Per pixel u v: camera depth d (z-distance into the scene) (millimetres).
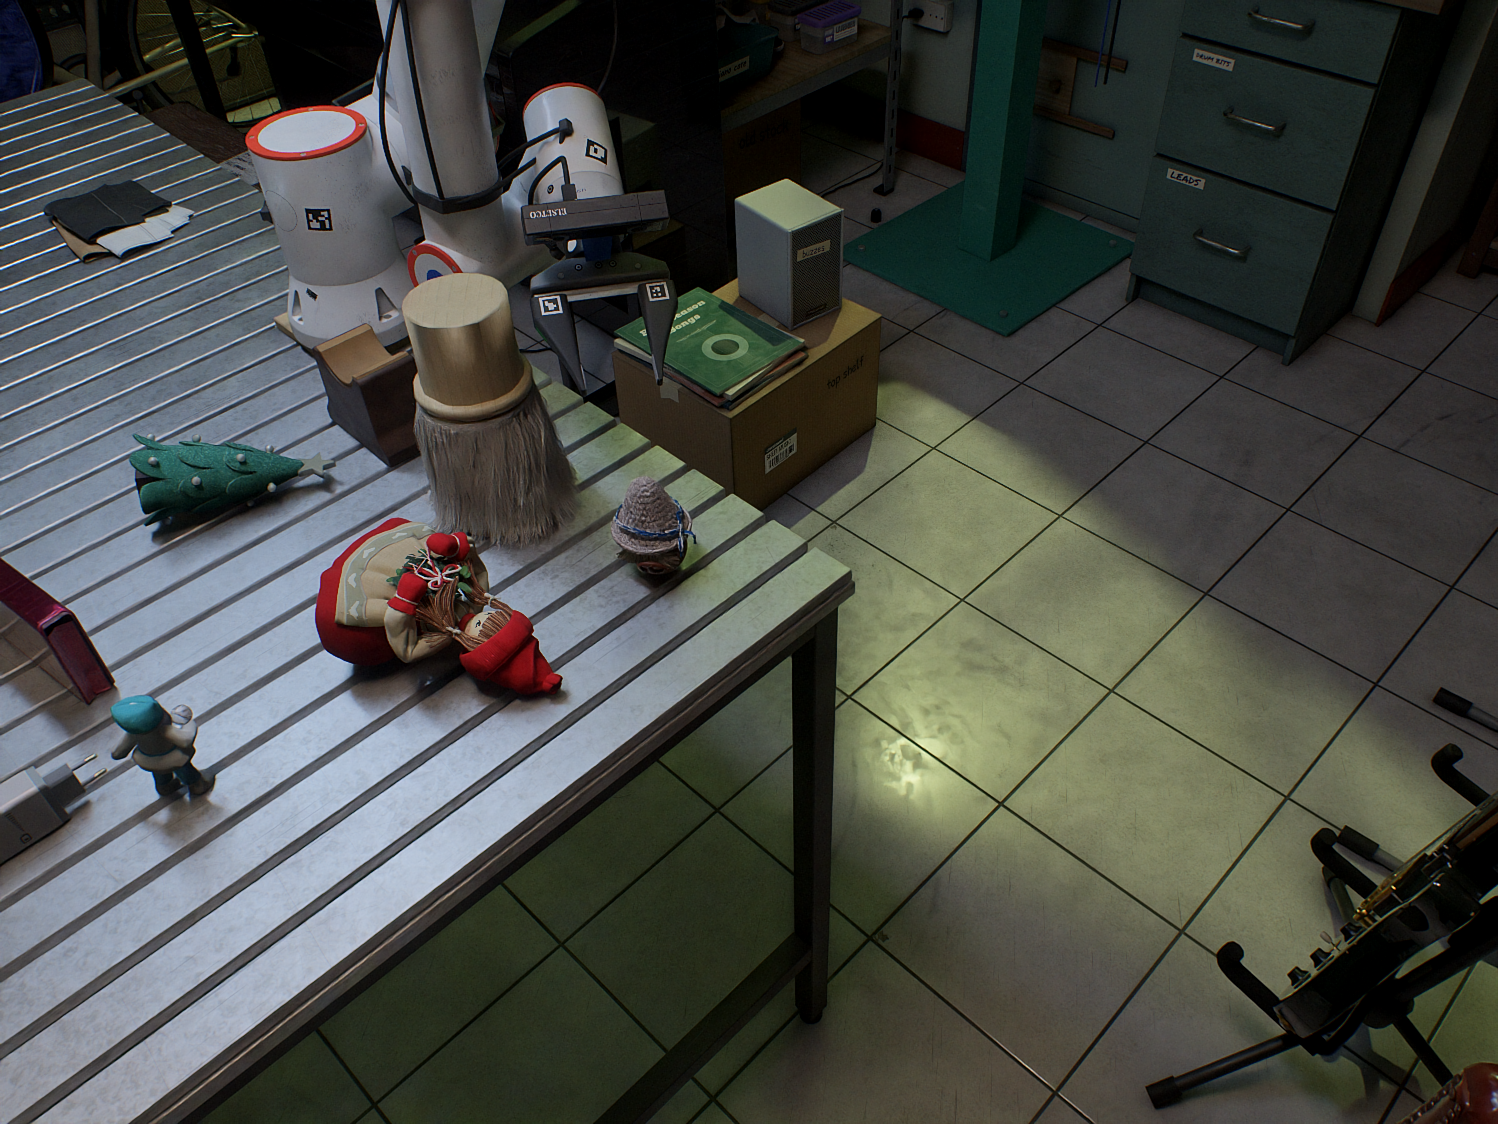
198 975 778
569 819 908
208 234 1503
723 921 1694
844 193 3256
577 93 1115
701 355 2183
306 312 1259
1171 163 2539
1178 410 2511
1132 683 1982
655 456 1151
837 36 2860
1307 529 2236
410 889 818
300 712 938
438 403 983
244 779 890
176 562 1065
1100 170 3018
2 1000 770
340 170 1164
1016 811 1810
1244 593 2122
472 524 1057
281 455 1172
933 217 3116
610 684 946
